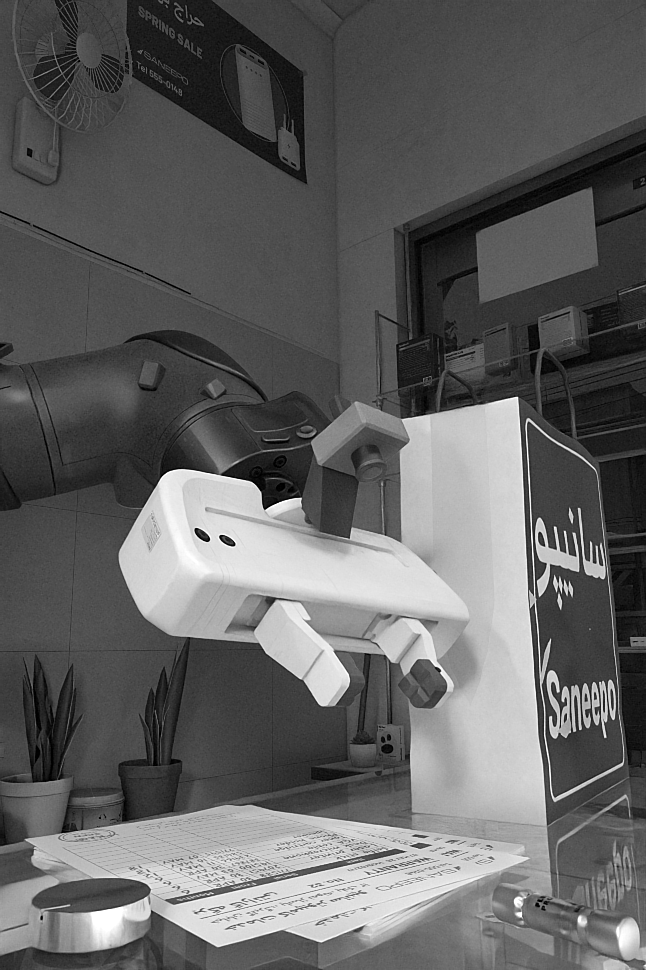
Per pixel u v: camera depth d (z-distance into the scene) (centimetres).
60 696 197.0
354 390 317.7
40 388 46.2
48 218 229.4
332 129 348.7
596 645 61.1
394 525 294.0
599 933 25.6
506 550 50.5
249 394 47.5
